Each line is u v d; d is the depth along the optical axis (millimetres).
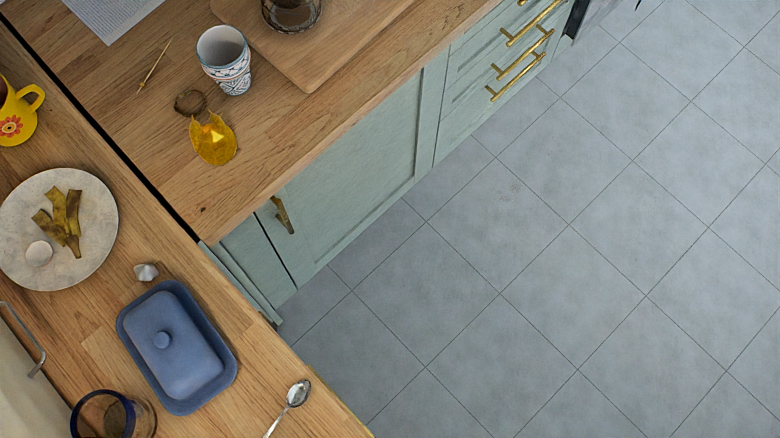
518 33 1460
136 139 1102
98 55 1153
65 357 988
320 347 1898
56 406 926
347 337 1907
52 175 1064
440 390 1860
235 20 1149
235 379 979
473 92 1666
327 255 1763
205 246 1120
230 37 1070
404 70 1142
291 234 1308
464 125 1856
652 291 1948
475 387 1862
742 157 2084
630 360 1885
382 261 1977
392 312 1929
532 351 1894
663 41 2218
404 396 1855
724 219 2018
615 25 2237
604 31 2229
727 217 2020
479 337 1906
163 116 1115
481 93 1723
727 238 1999
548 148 2093
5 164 1088
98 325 1004
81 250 1032
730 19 2247
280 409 966
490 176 2063
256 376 980
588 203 2035
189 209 1063
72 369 983
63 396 970
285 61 1123
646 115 2130
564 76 2174
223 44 1084
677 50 2207
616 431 1823
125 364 985
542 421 1833
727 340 1901
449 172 2067
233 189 1074
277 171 1083
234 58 1114
